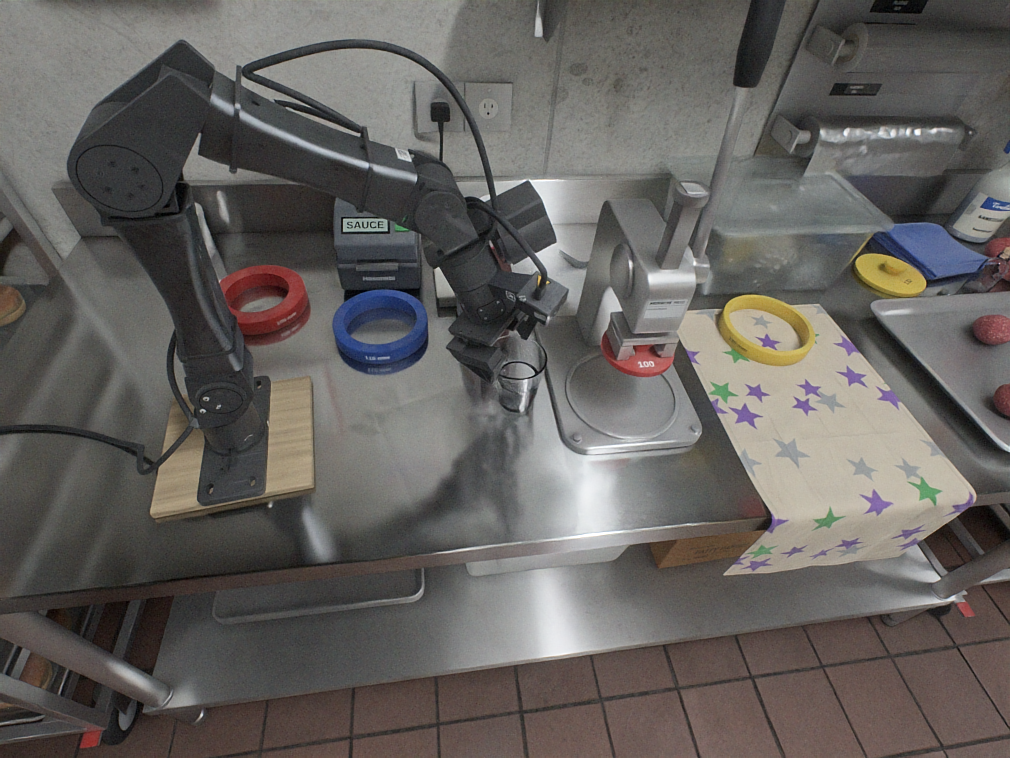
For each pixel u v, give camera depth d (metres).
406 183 0.475
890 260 1.022
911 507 0.693
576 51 0.885
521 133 0.975
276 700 1.257
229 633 1.152
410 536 0.622
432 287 0.938
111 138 0.375
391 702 1.267
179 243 0.450
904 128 0.974
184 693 1.072
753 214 1.151
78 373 0.762
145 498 0.637
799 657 1.386
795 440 0.749
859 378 0.841
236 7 0.778
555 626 1.199
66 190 0.916
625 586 1.269
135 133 0.377
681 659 1.367
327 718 1.238
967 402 0.818
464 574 1.267
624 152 1.030
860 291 1.000
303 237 1.020
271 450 0.678
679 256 0.581
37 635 0.736
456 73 0.885
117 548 0.594
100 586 0.565
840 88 0.986
